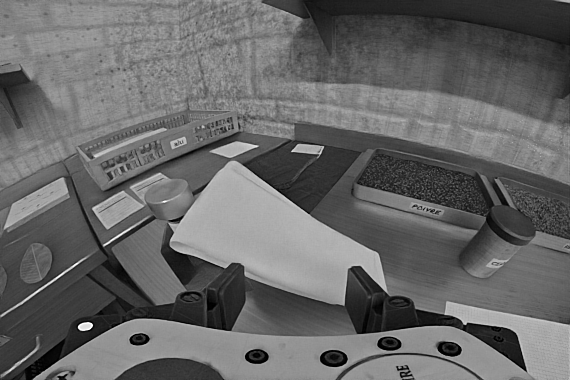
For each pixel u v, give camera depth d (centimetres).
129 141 56.8
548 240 22.3
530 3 13.0
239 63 72.5
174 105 94.3
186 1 63.4
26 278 16.2
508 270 21.7
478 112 42.5
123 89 67.1
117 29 50.4
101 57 51.4
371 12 39.8
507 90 34.7
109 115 66.0
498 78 34.6
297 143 73.8
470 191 40.6
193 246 11.9
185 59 84.2
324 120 69.6
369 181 46.5
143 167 53.2
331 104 65.1
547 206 32.2
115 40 52.5
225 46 70.6
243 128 91.3
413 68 46.3
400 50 45.1
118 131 68.6
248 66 71.4
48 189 41.9
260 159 61.2
